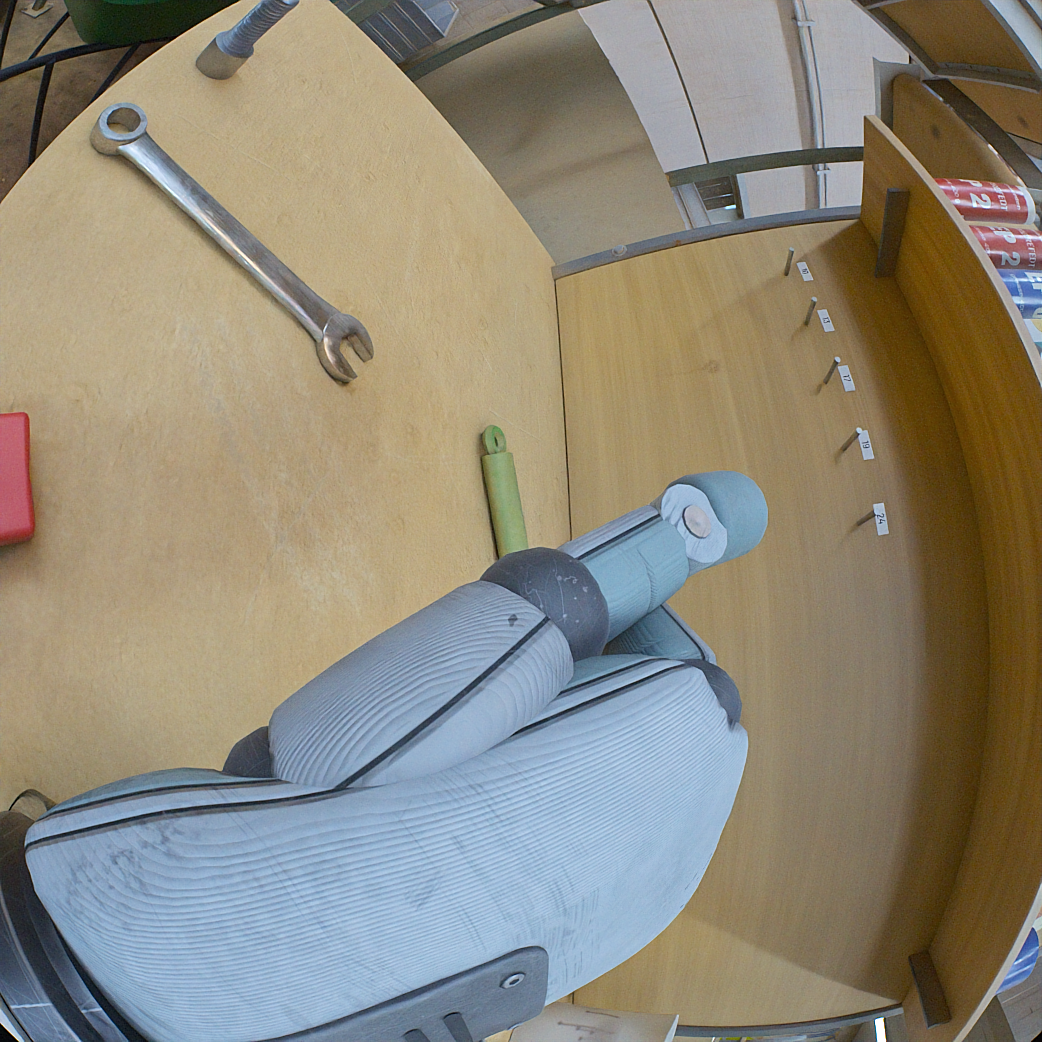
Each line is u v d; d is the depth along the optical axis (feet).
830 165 6.126
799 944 0.835
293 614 0.605
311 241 0.688
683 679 0.186
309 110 0.647
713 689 0.194
